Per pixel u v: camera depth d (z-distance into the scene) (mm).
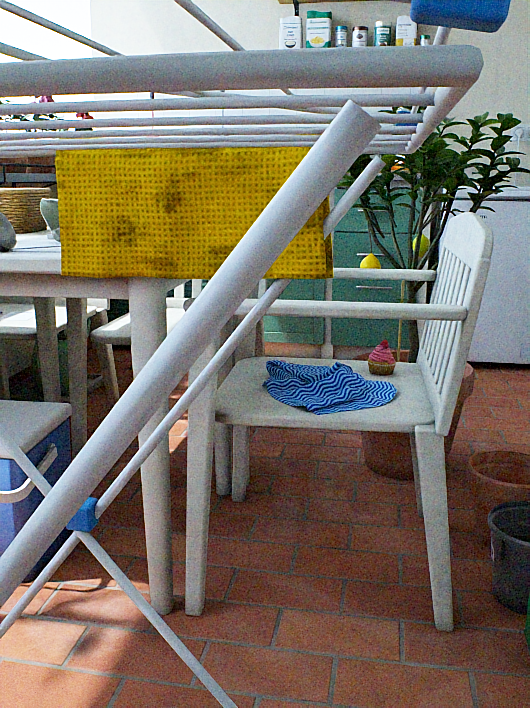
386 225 3064
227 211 723
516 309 3027
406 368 1591
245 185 709
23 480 1398
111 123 387
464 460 2117
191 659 864
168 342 242
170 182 722
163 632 857
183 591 1439
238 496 1833
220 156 706
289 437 2311
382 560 1558
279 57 199
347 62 195
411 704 1119
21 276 1235
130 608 1379
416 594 1427
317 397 1374
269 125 3604
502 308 3037
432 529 1258
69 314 1902
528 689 1148
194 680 1179
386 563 1546
